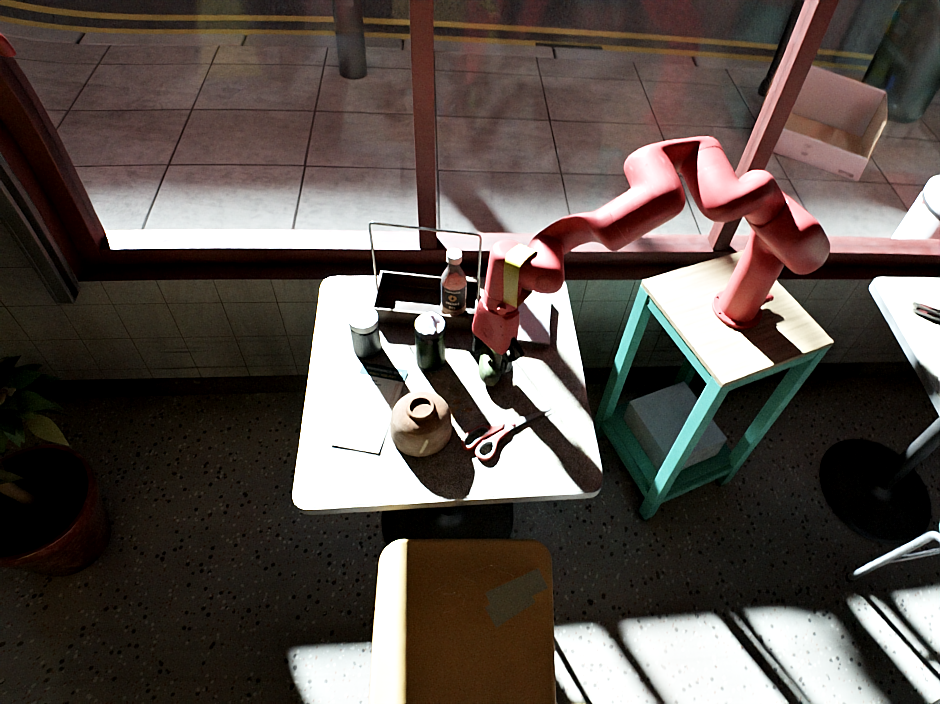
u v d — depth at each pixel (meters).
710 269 1.702
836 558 2.057
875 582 2.019
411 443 1.252
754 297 1.512
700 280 1.671
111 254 1.729
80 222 1.632
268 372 2.113
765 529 2.094
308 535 1.913
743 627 1.889
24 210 1.487
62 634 1.660
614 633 1.838
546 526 2.013
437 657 1.304
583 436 1.362
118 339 1.908
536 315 1.530
